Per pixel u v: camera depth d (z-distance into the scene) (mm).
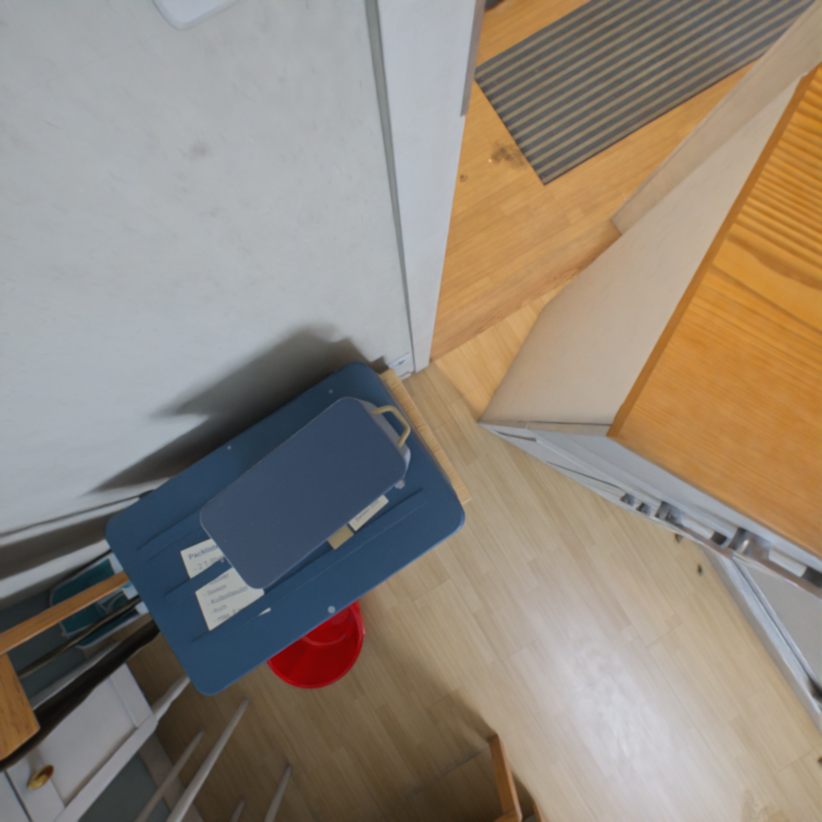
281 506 306
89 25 95
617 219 1119
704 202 421
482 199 1145
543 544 1086
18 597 866
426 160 206
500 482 1096
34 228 133
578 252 1132
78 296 172
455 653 1068
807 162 337
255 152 155
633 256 560
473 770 1050
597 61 1167
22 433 249
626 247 624
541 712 1059
